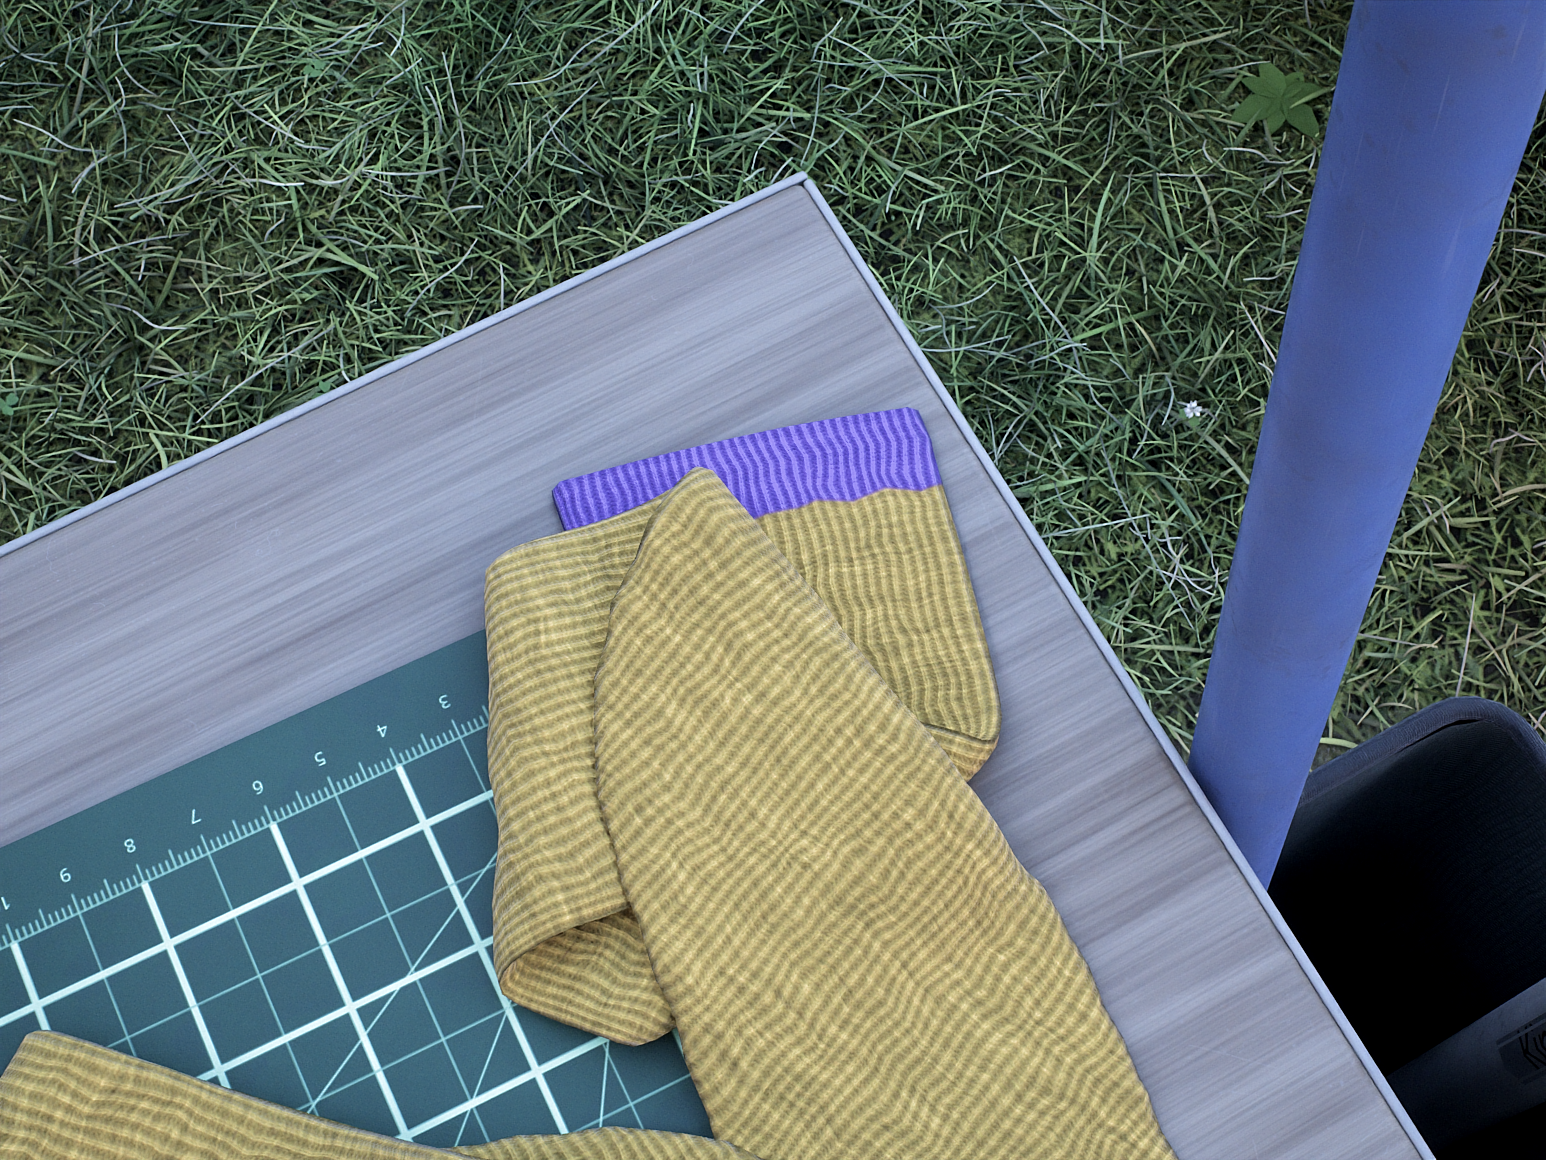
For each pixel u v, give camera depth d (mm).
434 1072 391
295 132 1331
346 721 415
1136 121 1338
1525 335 1288
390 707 416
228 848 405
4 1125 372
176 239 1293
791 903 391
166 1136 375
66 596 426
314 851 406
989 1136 385
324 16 1363
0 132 1327
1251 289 1305
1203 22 1358
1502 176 253
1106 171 1333
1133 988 402
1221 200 1324
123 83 1342
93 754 414
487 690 418
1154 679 1212
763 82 1345
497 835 407
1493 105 238
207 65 1348
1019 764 418
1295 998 402
